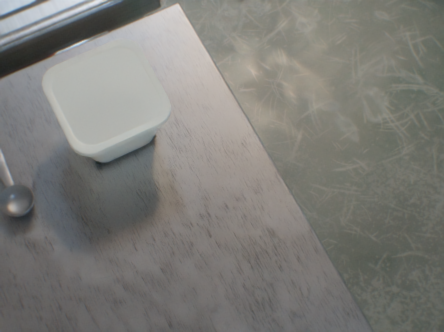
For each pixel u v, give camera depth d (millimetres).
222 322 785
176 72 889
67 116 787
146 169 845
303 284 800
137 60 811
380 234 1663
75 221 822
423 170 1718
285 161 1722
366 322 787
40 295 793
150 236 817
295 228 822
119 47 817
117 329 781
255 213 828
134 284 798
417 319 1598
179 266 806
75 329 781
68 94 796
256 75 1800
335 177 1710
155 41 903
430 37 1843
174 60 894
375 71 1808
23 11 917
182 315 787
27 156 849
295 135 1746
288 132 1748
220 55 1818
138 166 846
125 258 808
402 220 1675
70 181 838
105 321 784
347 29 1848
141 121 786
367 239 1659
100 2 920
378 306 1606
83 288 796
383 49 1829
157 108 791
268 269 806
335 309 791
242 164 848
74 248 811
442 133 1752
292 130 1750
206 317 787
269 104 1773
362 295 1615
